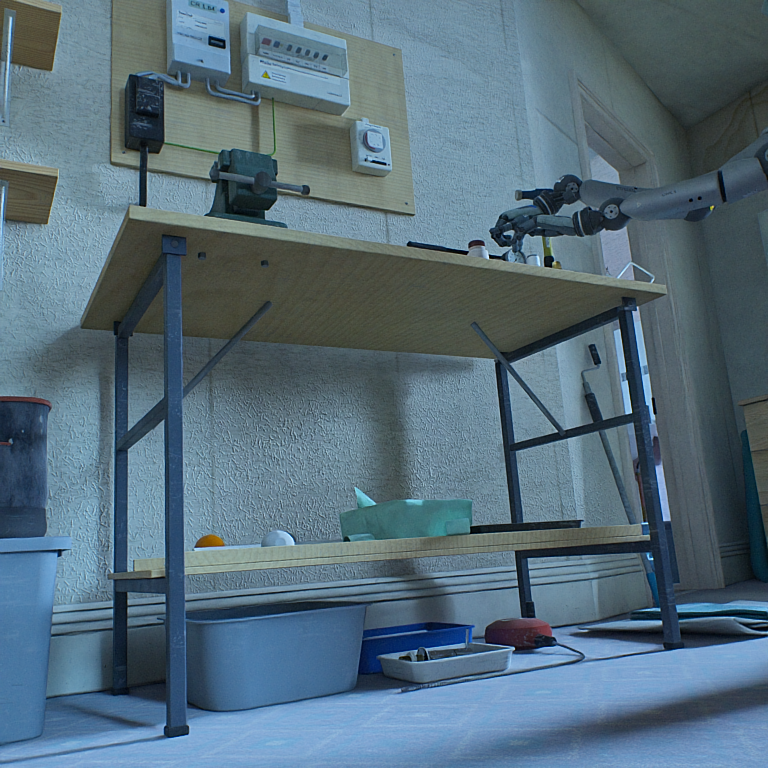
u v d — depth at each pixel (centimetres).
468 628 169.4
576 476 238.7
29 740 116.3
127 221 122.1
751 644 160.8
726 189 155.0
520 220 187.2
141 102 184.9
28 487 128.3
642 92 388.2
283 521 188.7
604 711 108.1
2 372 166.0
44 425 134.2
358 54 231.9
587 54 329.4
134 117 185.4
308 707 126.6
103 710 137.5
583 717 105.3
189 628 132.8
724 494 364.4
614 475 244.2
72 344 174.4
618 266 447.7
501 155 253.4
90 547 166.5
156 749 104.5
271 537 135.3
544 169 266.5
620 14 343.2
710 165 430.1
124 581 148.8
